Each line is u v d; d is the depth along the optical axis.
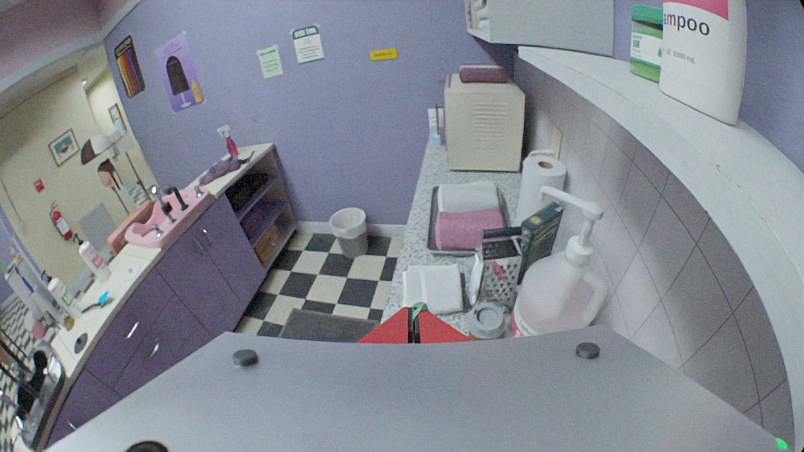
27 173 1.471
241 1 1.336
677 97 0.121
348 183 2.103
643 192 0.339
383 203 2.148
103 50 2.101
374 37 1.406
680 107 0.111
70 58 1.511
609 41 0.360
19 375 0.328
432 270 0.754
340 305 1.844
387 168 1.950
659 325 0.268
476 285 0.597
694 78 0.099
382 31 1.375
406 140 1.787
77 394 0.567
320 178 2.129
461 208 0.916
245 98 1.809
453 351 0.063
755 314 0.092
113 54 1.644
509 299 0.637
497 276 0.557
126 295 0.916
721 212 0.054
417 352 0.064
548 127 0.857
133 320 0.953
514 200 0.982
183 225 1.303
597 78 0.161
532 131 1.081
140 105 2.000
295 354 0.063
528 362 0.053
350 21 1.365
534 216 0.607
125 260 1.103
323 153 1.983
